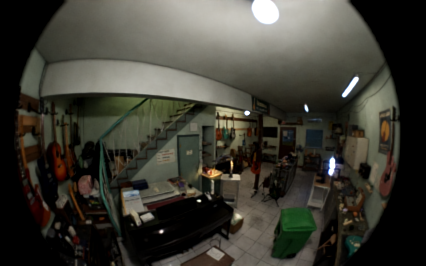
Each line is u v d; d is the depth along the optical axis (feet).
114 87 3.241
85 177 3.685
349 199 2.140
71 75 1.903
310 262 1.515
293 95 7.656
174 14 1.740
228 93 7.132
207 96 6.068
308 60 2.831
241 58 3.883
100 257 1.444
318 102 8.036
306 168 13.371
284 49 2.739
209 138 11.089
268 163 19.453
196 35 2.653
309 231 2.324
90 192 3.362
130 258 2.651
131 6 1.126
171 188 5.605
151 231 3.078
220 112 15.026
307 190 8.463
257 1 0.771
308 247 2.547
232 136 15.181
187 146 8.858
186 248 4.141
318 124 12.682
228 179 8.318
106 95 3.366
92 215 3.623
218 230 5.567
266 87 6.904
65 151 2.718
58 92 1.610
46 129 1.555
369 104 1.792
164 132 7.596
